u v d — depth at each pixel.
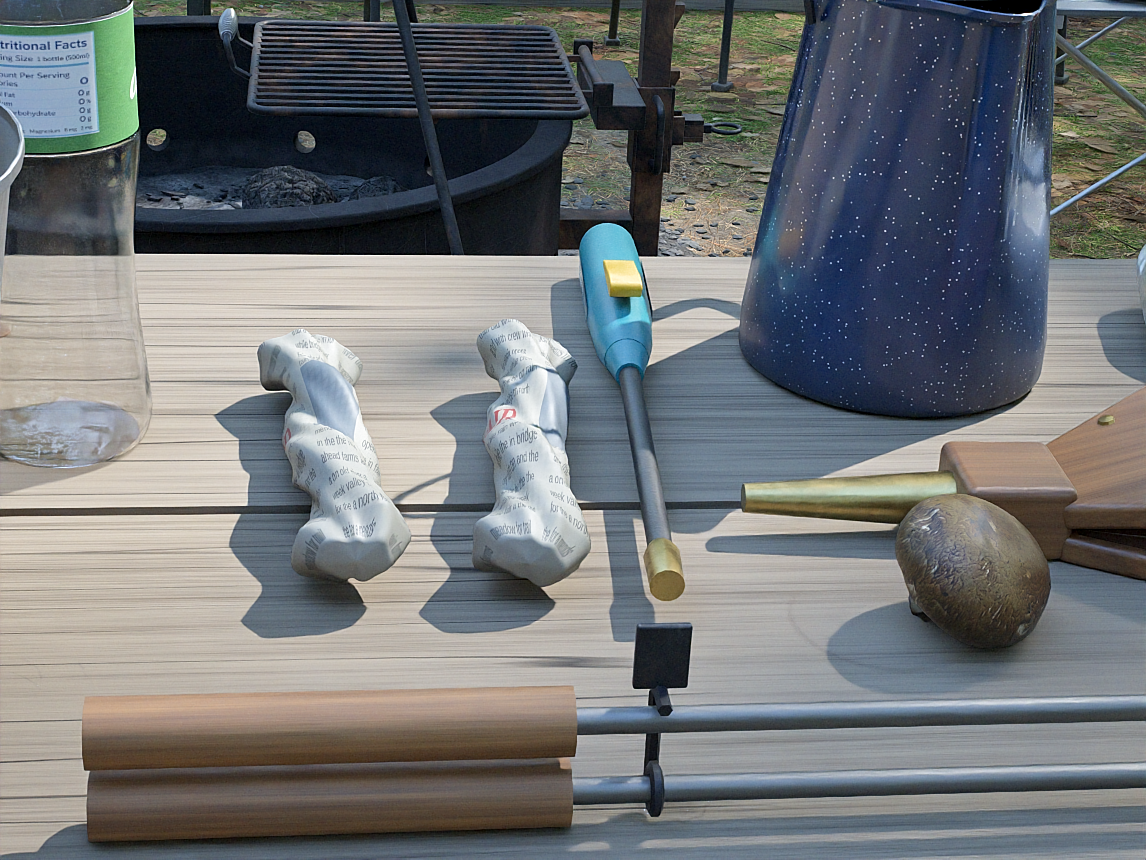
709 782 0.584
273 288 0.952
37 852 0.561
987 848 0.585
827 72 0.825
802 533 0.755
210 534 0.732
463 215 2.155
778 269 0.862
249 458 0.789
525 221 2.262
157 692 0.637
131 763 0.549
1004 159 0.808
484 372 0.876
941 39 0.793
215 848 0.567
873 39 0.806
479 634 0.678
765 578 0.723
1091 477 0.746
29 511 0.744
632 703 0.645
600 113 2.338
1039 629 0.700
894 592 0.718
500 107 2.252
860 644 0.685
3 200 0.570
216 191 2.718
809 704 0.579
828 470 0.805
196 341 0.891
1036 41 0.809
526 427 0.735
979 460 0.751
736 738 0.630
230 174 2.794
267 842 0.571
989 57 0.787
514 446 0.730
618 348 0.851
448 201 2.019
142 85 2.730
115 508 0.747
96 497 0.753
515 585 0.709
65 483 0.762
